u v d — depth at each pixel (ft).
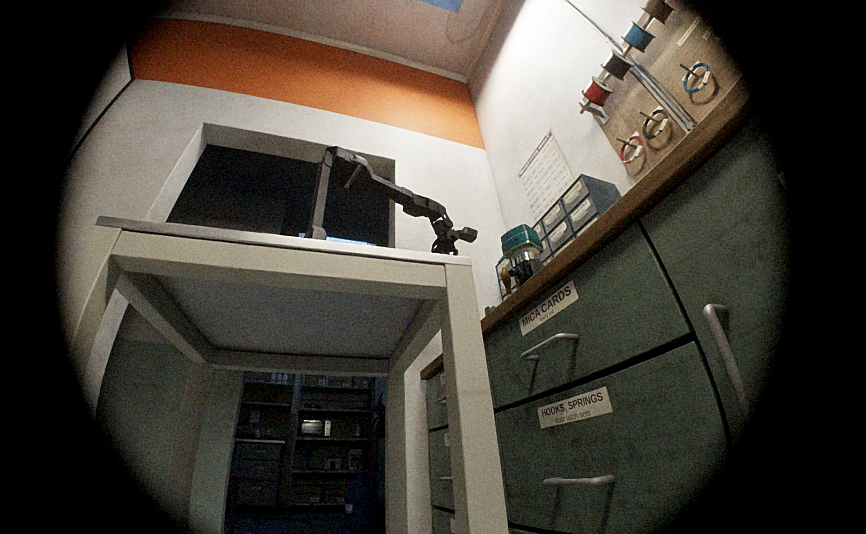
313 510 12.851
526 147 5.681
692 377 1.061
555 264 1.839
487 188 6.526
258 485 11.549
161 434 5.636
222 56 6.346
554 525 1.536
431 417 3.453
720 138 1.040
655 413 1.173
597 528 1.283
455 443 1.077
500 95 6.946
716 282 1.034
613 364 1.419
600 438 1.403
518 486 1.889
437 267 1.405
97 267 0.993
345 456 14.830
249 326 1.925
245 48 6.764
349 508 9.050
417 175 6.059
